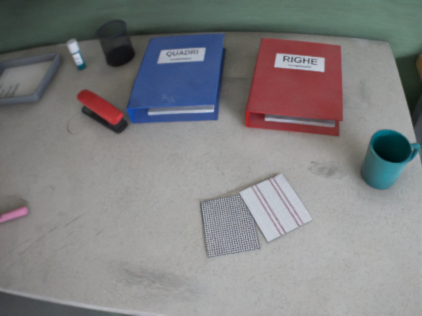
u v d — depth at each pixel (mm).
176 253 601
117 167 683
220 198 654
